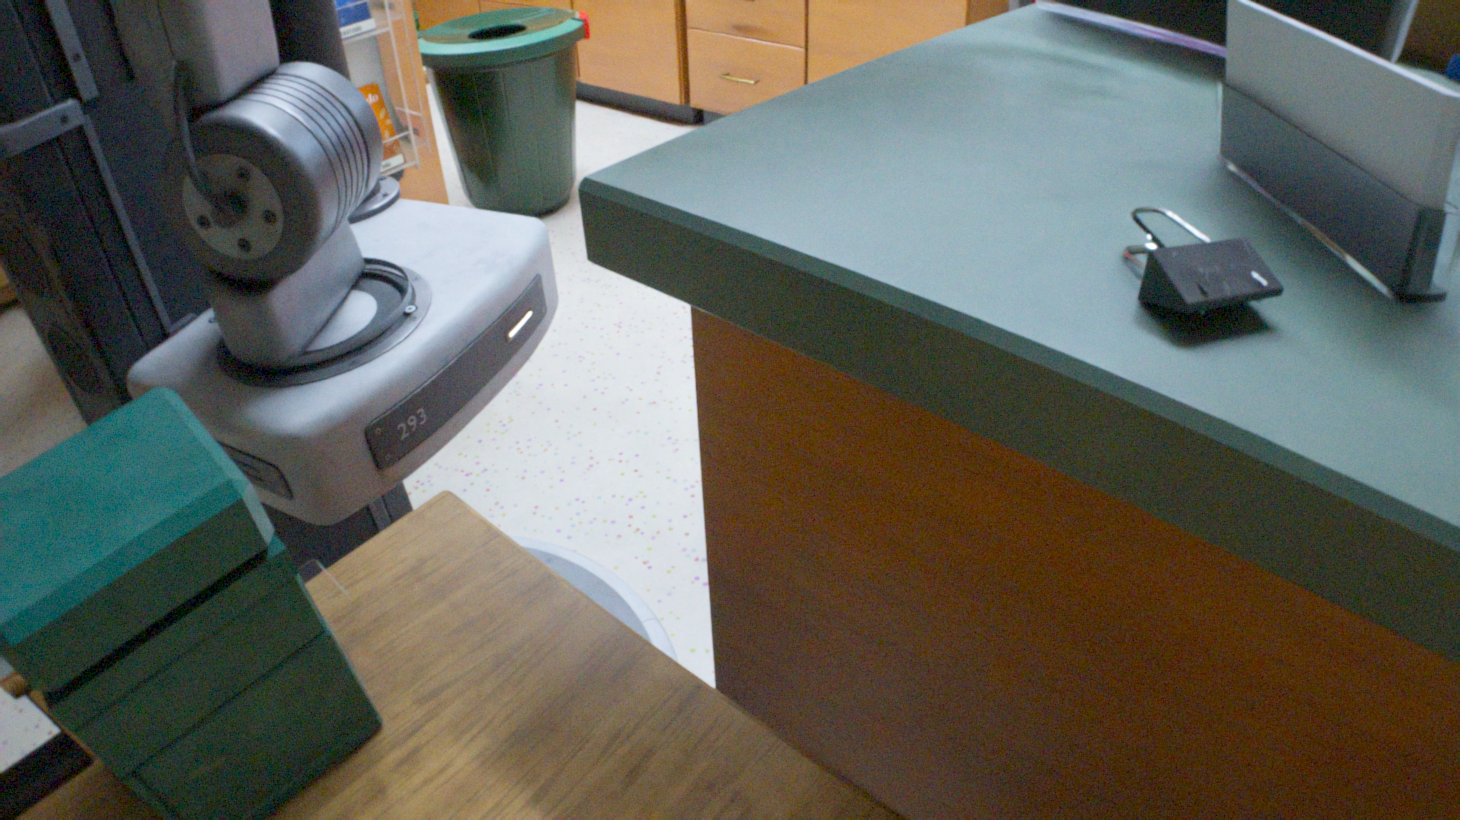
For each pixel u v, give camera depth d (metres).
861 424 0.237
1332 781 0.182
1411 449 0.141
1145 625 0.203
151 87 0.375
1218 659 0.191
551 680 0.272
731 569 0.326
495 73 1.934
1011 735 0.262
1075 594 0.214
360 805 0.234
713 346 0.264
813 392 0.244
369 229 0.610
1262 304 0.183
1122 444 0.165
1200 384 0.159
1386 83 0.166
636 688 0.269
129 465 0.191
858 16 2.109
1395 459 0.139
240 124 0.378
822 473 0.260
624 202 0.234
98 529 0.173
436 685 0.270
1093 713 0.231
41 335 0.492
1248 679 0.187
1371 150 0.179
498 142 2.065
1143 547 0.192
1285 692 0.181
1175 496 0.162
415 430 0.494
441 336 0.497
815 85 0.307
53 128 0.395
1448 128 0.155
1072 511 0.202
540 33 1.925
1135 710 0.219
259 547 0.196
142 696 0.181
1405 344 0.169
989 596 0.237
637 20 2.624
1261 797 0.201
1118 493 0.172
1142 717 0.218
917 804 0.326
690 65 2.583
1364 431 0.146
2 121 0.378
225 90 0.385
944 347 0.185
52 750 0.194
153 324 0.497
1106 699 0.225
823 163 0.246
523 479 1.463
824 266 0.199
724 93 2.554
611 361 1.731
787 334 0.217
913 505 0.240
